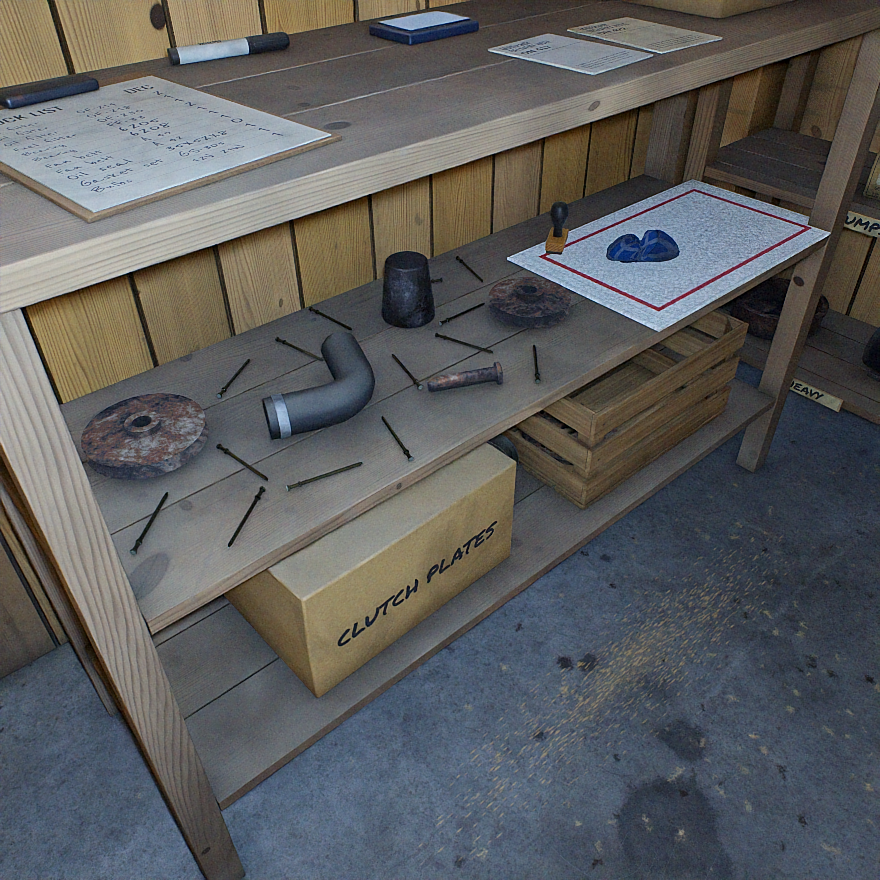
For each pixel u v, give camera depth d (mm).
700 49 867
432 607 1147
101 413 930
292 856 1084
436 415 961
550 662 1324
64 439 576
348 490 857
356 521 1030
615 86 764
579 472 1303
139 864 1078
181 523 821
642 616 1396
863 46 1185
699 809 1127
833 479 1672
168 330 1207
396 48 890
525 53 855
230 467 890
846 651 1333
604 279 1220
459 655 1337
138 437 889
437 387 988
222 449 907
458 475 1099
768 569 1478
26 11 893
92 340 1133
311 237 1301
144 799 1149
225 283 1235
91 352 1141
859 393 1610
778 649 1338
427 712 1254
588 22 983
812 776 1163
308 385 1014
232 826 1117
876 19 1047
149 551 790
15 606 1263
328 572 964
